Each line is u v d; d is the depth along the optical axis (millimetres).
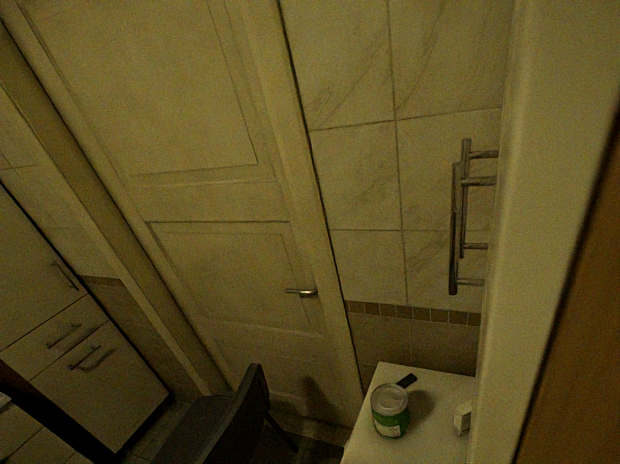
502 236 87
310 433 1908
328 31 631
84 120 1132
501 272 93
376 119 699
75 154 1205
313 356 1562
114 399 1855
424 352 1099
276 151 949
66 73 1049
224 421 1098
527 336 104
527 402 122
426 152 705
